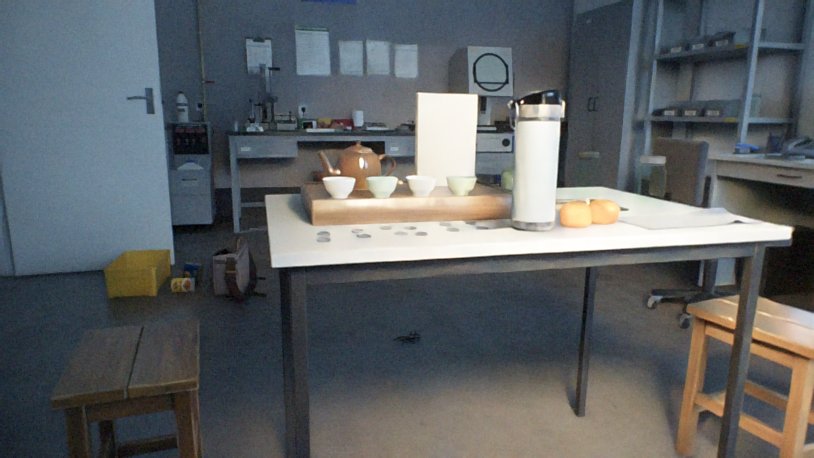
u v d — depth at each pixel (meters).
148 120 3.314
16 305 2.779
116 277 2.890
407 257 0.912
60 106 3.148
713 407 1.523
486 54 4.943
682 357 2.285
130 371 1.108
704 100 4.052
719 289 3.201
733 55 3.612
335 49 5.136
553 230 1.059
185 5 4.743
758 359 2.276
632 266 3.669
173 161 4.620
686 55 3.654
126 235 3.398
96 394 1.022
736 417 1.218
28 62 3.056
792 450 1.331
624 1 4.154
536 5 5.550
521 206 1.035
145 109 3.297
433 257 0.924
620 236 1.014
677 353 2.323
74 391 1.021
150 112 3.305
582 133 4.767
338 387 1.994
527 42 5.604
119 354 1.178
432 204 1.116
